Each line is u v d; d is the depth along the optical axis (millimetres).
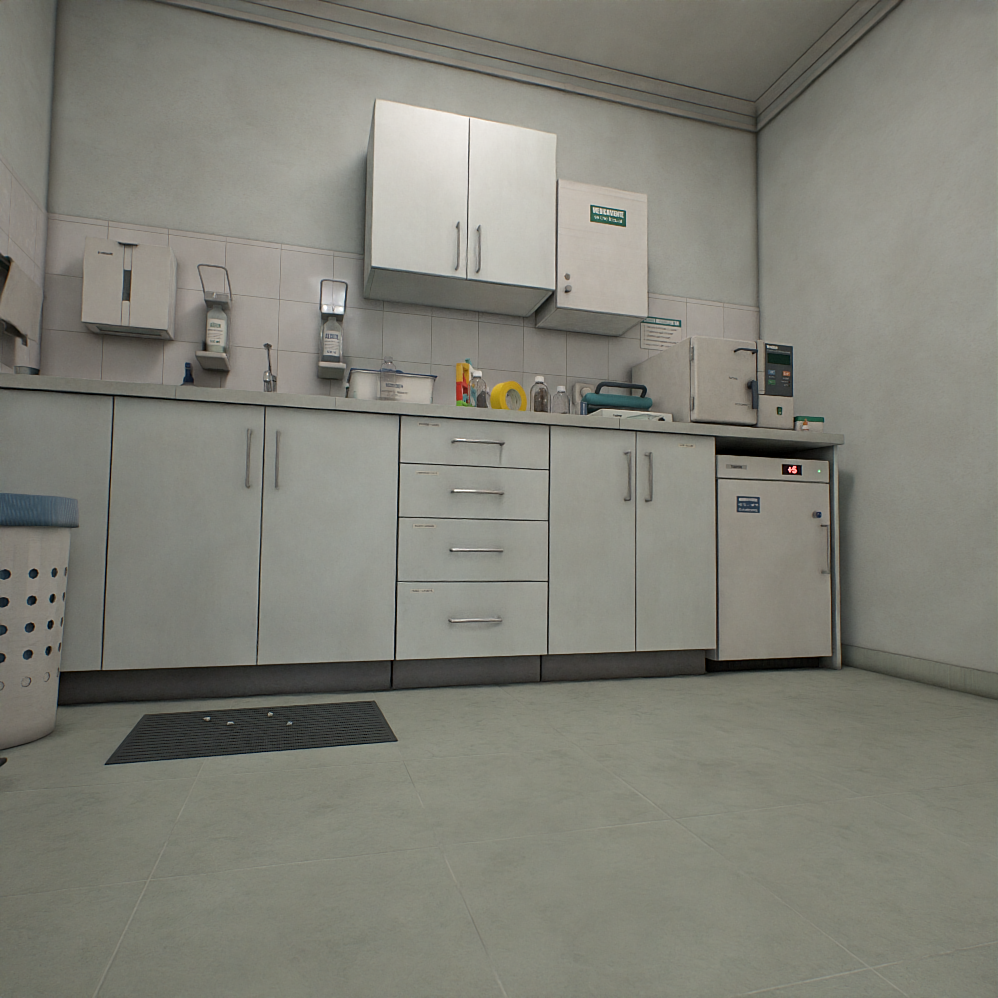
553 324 2770
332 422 1977
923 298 2296
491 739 1532
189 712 1719
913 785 1269
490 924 785
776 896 857
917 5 2352
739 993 669
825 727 1673
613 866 932
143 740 1478
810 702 1944
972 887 887
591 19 2670
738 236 3137
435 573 2042
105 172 2385
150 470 1833
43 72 2267
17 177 2076
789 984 684
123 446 1817
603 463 2220
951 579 2167
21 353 2141
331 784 1233
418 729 1606
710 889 872
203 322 2445
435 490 2055
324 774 1285
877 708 1882
